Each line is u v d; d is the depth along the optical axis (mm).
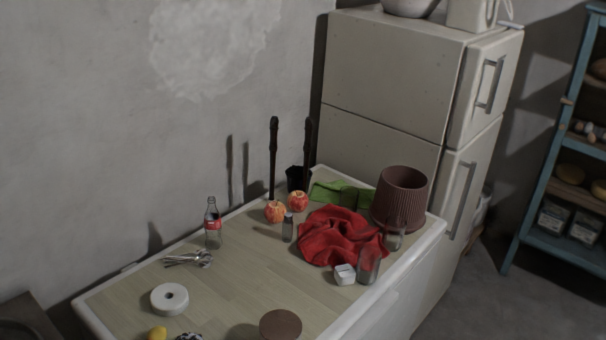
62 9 952
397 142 1630
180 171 1439
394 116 1599
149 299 1138
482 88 1439
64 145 1087
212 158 1533
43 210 1101
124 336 1026
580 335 2097
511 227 2814
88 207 1211
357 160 1787
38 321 1022
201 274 1236
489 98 1374
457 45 1349
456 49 1356
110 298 1128
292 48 1642
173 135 1361
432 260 1572
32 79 959
